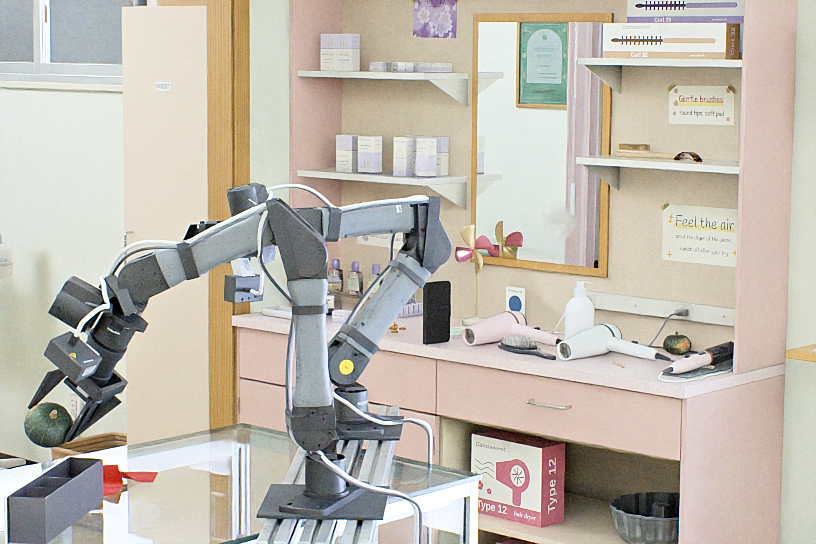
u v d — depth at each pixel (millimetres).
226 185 5334
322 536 2564
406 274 3249
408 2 5383
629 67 4868
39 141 6698
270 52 5390
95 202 6504
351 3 5541
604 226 4954
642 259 4893
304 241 2653
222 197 5350
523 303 5108
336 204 5628
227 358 5397
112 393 2715
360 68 5539
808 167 4549
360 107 5553
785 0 4483
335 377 3230
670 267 4834
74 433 2722
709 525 4439
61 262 6670
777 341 4600
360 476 2920
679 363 4434
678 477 4887
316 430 2704
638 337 4924
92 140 6485
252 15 5323
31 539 2659
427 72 5253
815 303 4568
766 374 4573
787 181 4567
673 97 4780
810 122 4534
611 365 4579
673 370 4422
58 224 6663
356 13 5530
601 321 5004
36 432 2703
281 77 5432
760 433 4579
